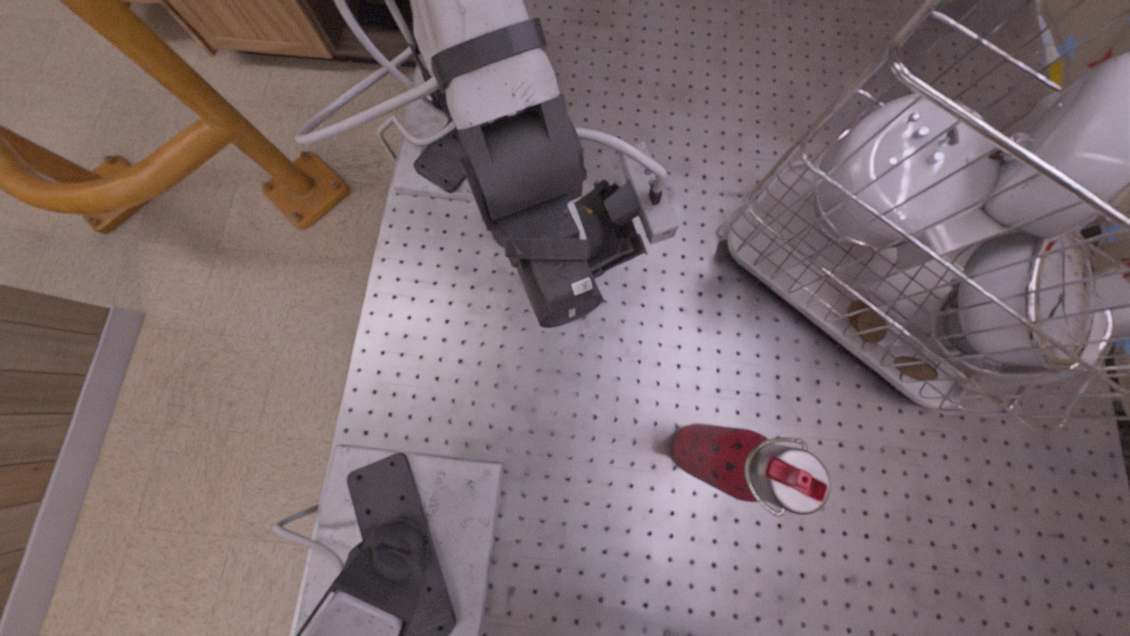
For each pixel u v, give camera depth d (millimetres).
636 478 475
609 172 564
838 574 453
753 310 520
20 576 1072
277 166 1229
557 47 611
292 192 1362
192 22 1351
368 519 440
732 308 521
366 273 1362
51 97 1514
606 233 389
